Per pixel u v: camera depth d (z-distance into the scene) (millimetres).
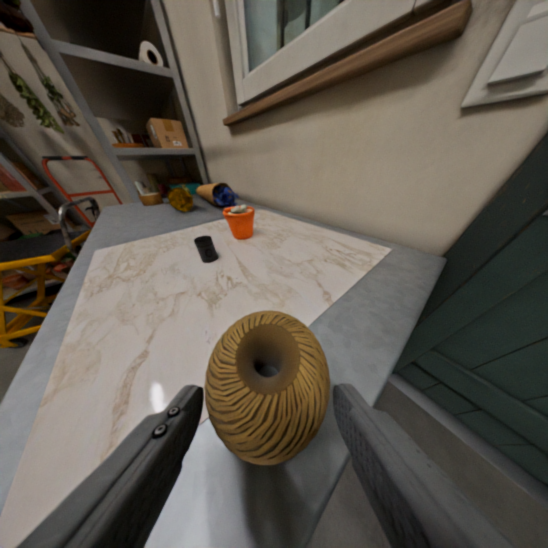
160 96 955
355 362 150
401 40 226
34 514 88
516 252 378
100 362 156
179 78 768
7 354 1018
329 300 213
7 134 1208
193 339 173
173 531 84
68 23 802
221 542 81
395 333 173
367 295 222
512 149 211
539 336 417
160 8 646
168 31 709
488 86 201
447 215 283
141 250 360
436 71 230
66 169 1451
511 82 190
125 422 118
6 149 1232
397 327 179
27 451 108
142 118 1379
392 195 333
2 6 412
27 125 1240
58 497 92
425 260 290
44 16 760
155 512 53
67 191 1513
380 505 54
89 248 384
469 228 262
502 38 184
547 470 524
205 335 176
